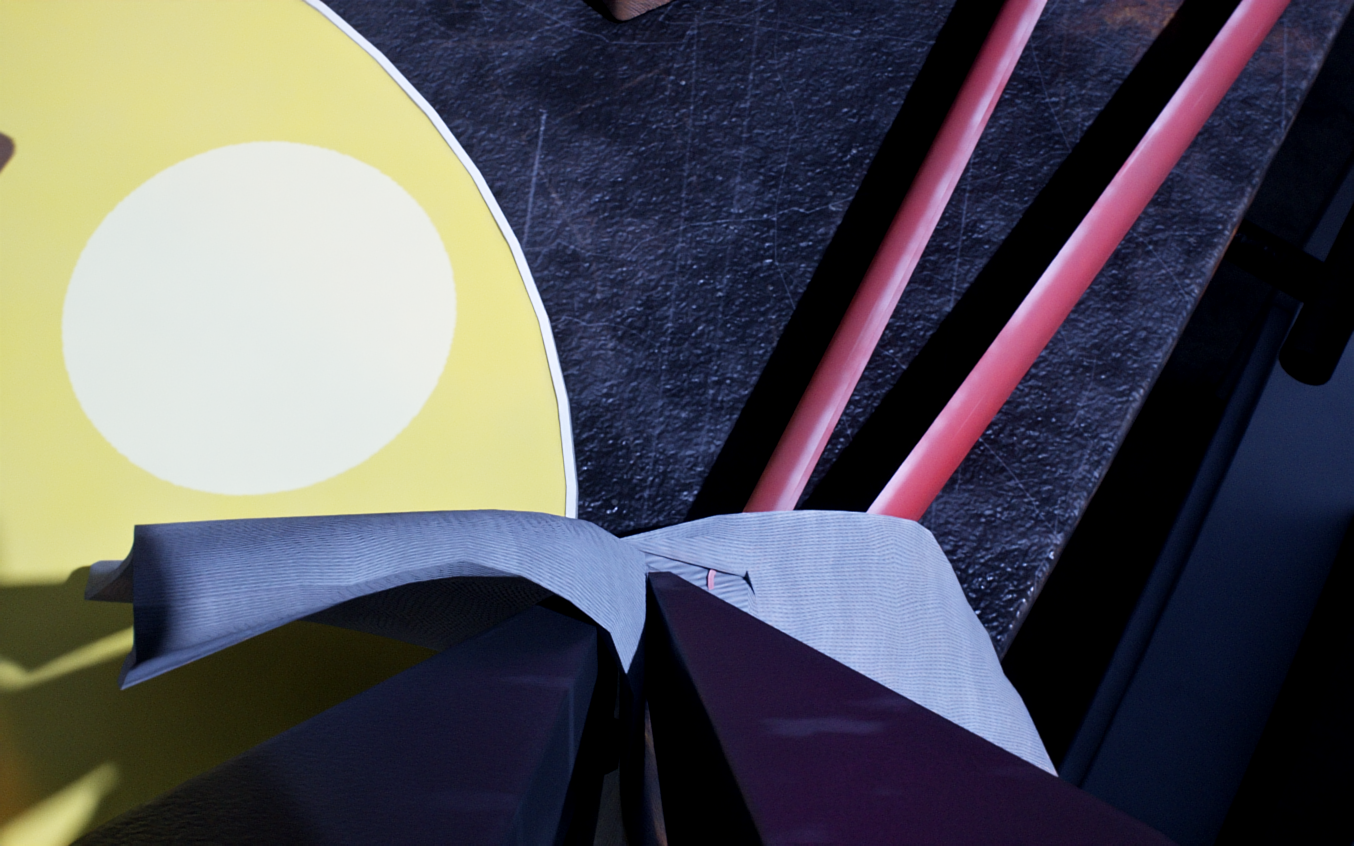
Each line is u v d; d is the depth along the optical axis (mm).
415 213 284
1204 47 305
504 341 276
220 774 99
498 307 279
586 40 300
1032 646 1112
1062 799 97
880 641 244
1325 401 1014
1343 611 883
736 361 279
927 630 248
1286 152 1256
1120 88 301
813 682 117
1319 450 1003
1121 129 298
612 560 136
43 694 253
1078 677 1106
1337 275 426
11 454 266
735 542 244
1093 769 930
